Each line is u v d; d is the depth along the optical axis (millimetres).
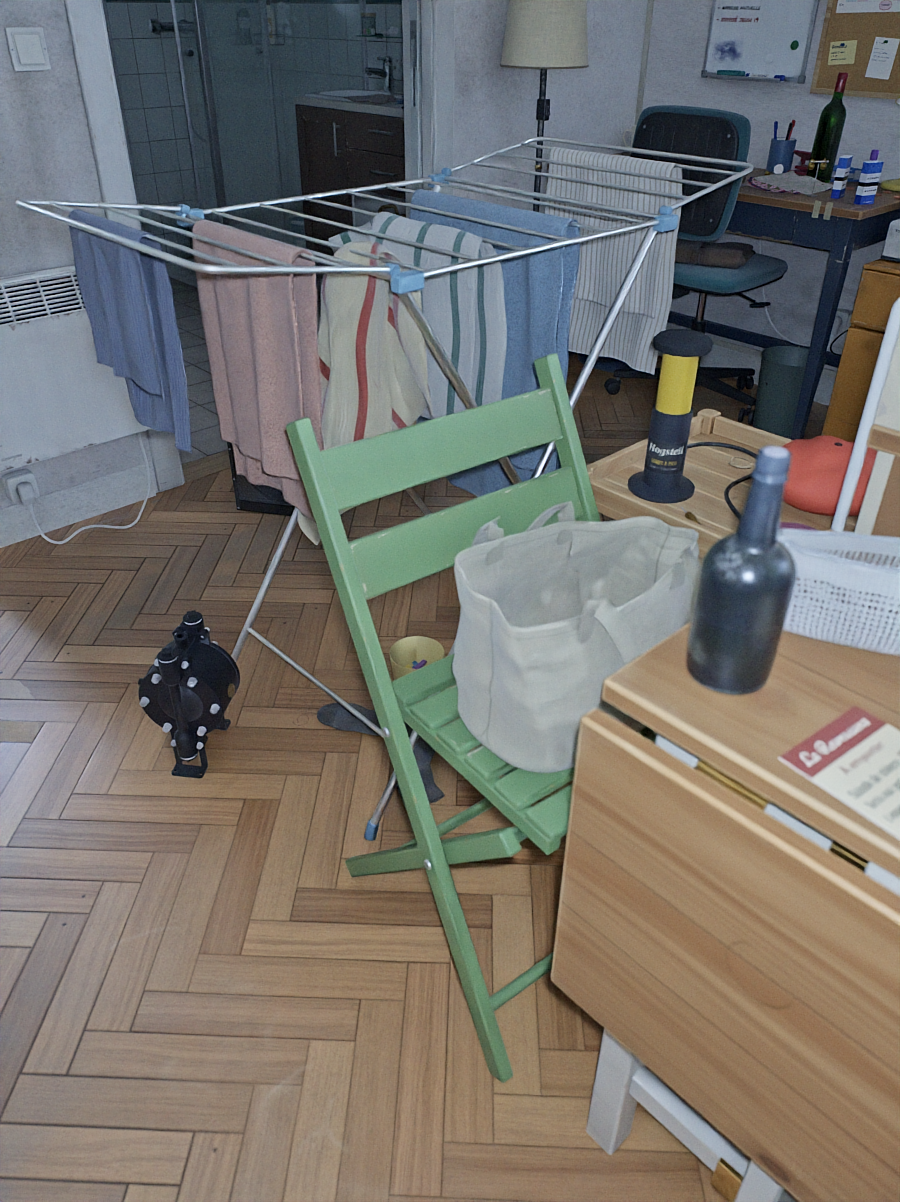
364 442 1088
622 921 817
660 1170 1119
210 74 3827
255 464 1425
